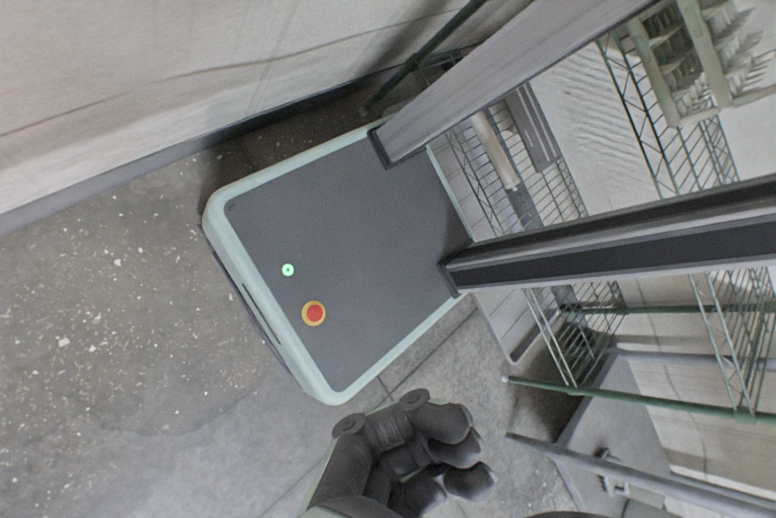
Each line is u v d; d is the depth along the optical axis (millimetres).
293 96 918
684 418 1382
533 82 1175
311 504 109
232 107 775
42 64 376
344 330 763
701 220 461
